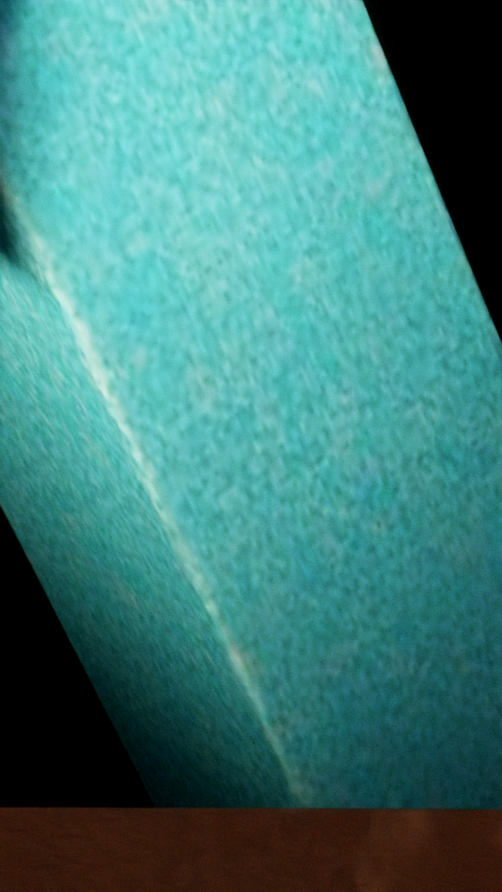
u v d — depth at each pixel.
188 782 0.171
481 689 0.164
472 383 0.161
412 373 0.158
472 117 0.190
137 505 0.151
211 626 0.152
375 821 0.058
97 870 0.055
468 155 0.190
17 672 0.173
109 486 0.153
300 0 0.150
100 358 0.145
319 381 0.154
